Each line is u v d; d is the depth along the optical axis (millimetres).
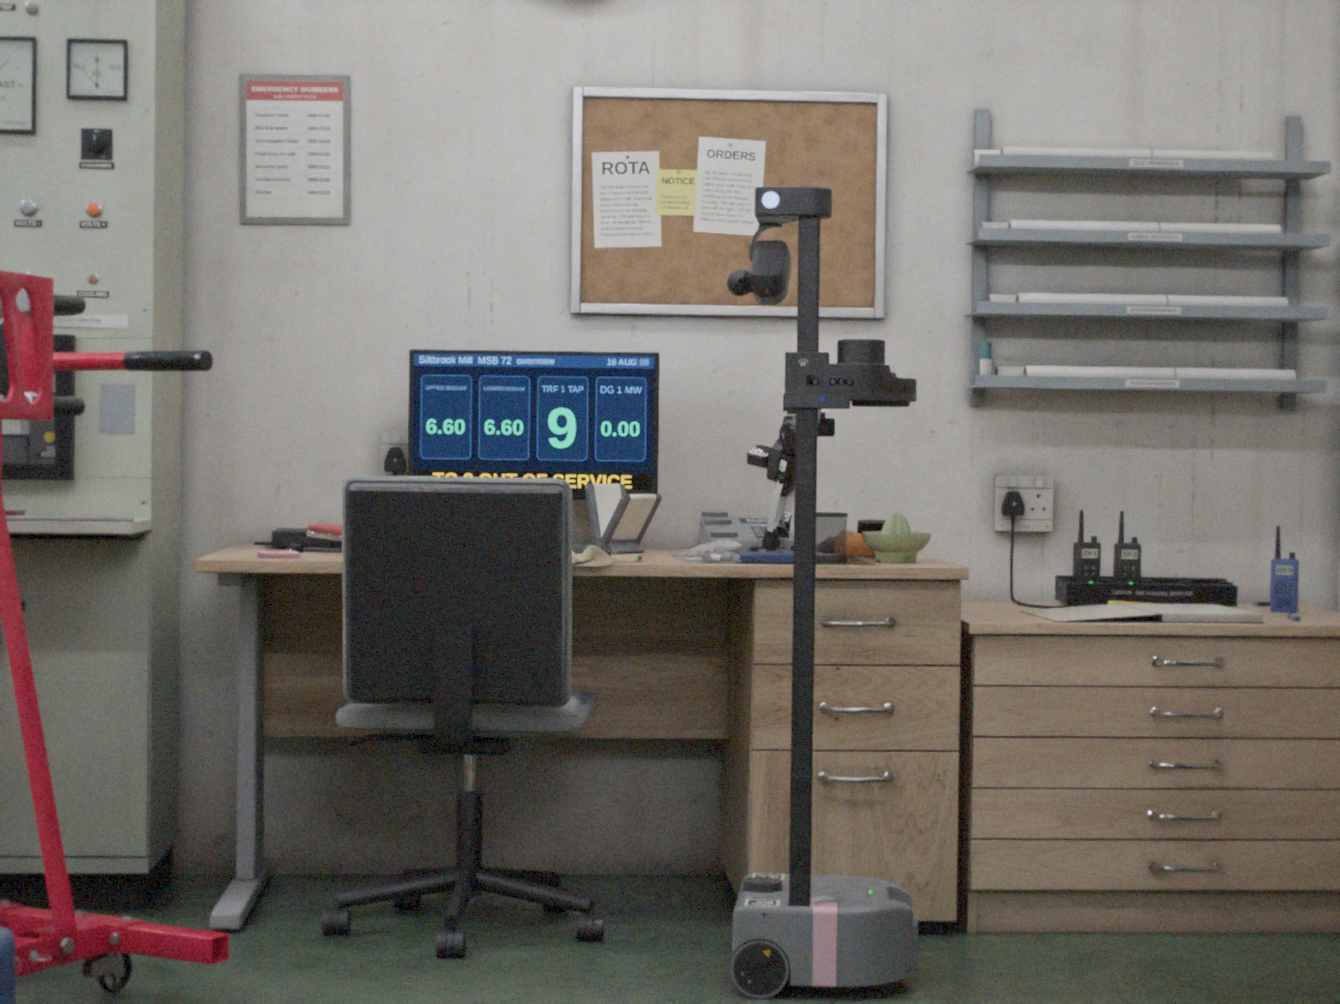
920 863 4794
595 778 5444
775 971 4236
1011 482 5442
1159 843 4836
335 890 5212
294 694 5227
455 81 5393
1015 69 5471
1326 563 5539
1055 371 5355
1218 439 5517
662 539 5443
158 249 4979
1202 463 5516
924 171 5463
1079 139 5483
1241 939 4816
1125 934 4851
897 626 4782
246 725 5083
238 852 5088
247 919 4886
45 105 4895
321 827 5408
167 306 5118
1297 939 4824
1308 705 4849
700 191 5415
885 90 5453
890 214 5460
